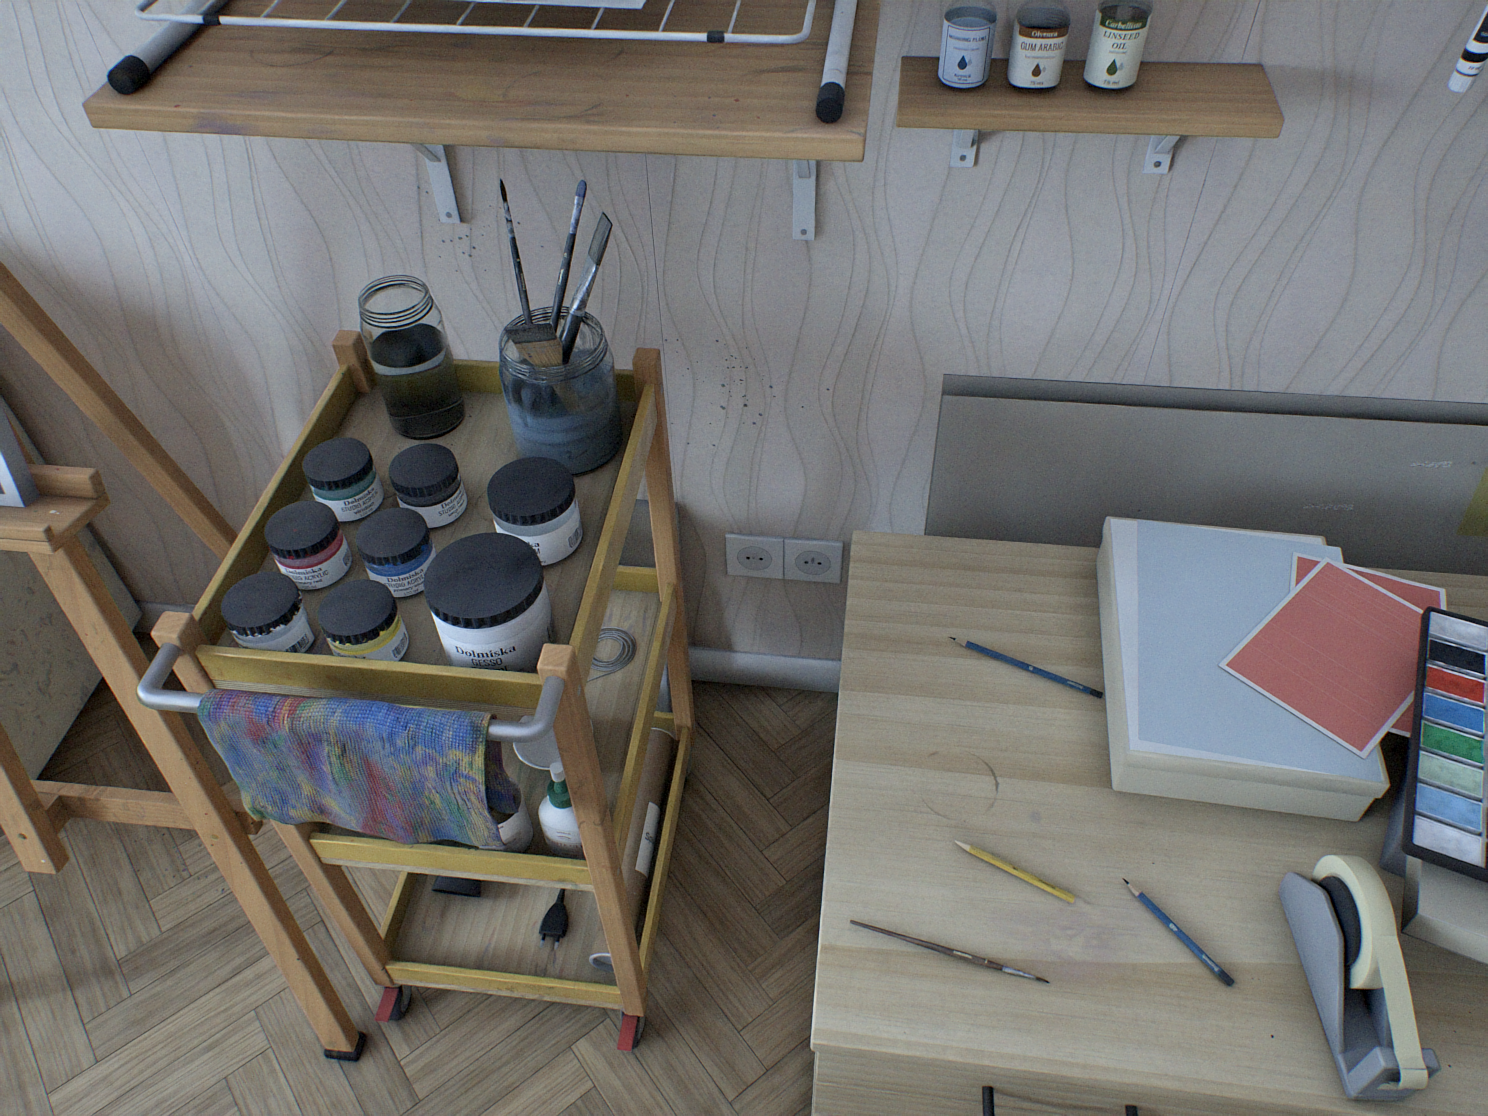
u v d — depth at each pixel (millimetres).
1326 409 1318
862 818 1099
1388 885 1041
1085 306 1264
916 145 1153
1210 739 1069
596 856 1118
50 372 1240
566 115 764
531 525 1011
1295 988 979
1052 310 1273
